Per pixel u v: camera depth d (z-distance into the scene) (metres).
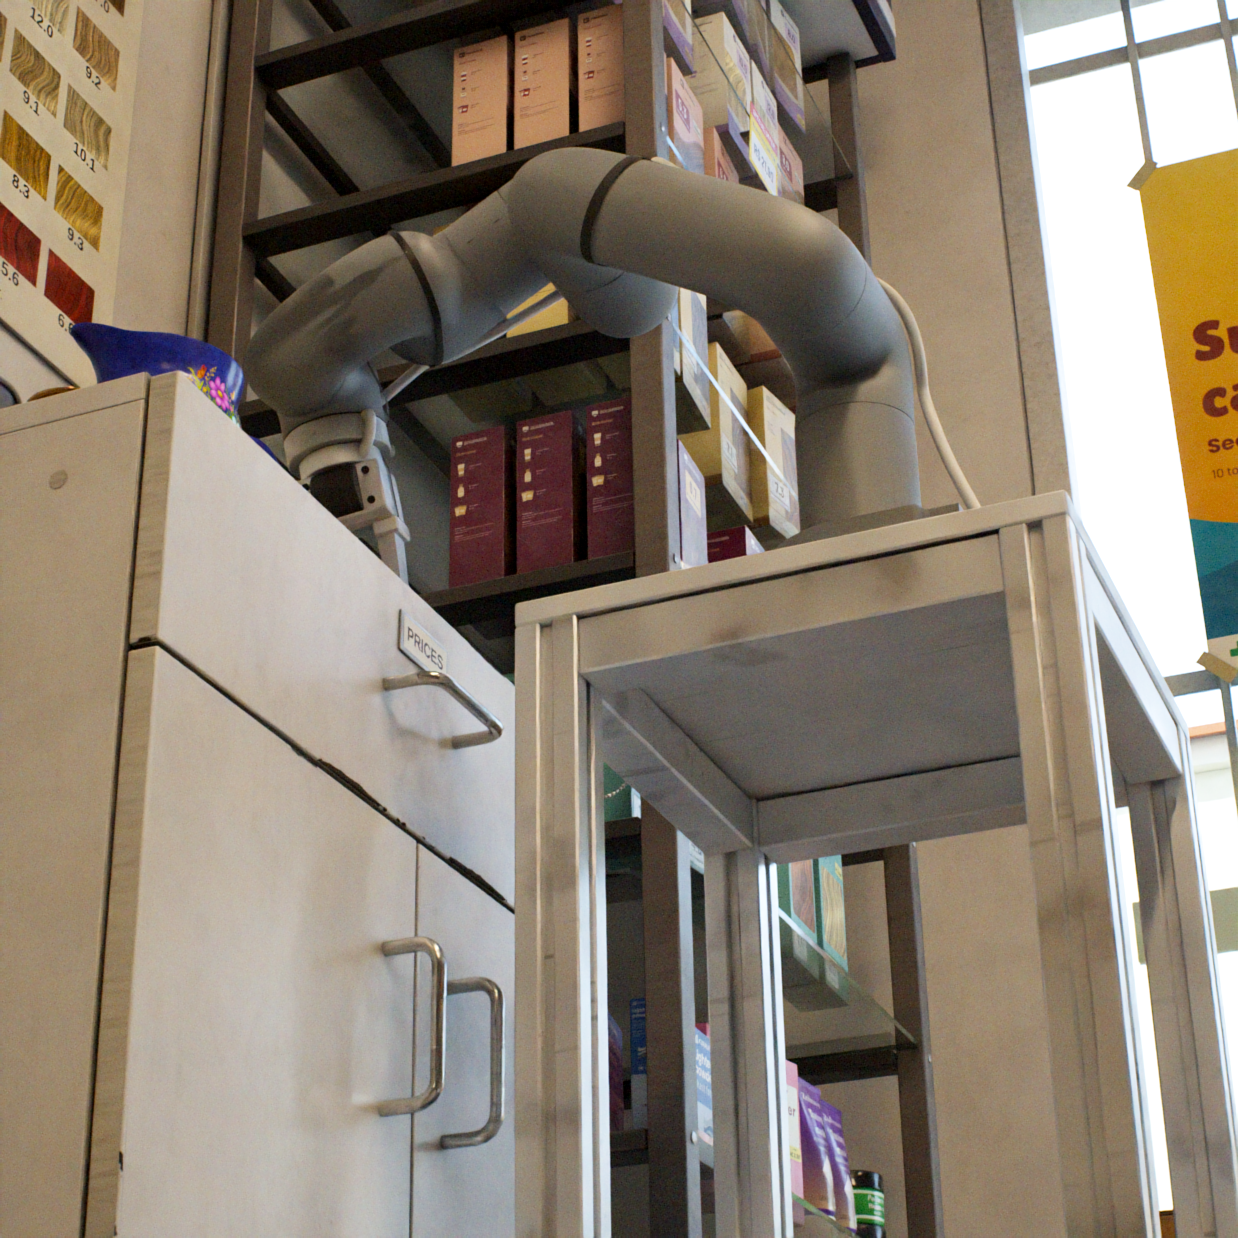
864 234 2.921
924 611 1.380
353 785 1.437
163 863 1.223
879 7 3.017
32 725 1.264
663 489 2.024
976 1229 2.553
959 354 3.010
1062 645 1.328
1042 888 1.275
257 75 2.428
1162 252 3.006
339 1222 1.321
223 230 2.343
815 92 3.267
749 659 1.432
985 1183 2.570
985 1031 2.640
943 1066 2.641
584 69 2.308
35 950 1.204
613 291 1.736
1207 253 2.981
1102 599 1.427
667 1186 1.769
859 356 1.625
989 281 3.038
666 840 1.887
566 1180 1.310
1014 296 3.039
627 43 2.245
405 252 1.773
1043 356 2.987
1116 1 3.363
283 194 2.524
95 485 1.317
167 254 2.292
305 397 1.791
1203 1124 1.501
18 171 2.060
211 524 1.335
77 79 2.182
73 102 2.168
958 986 2.673
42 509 1.325
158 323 2.252
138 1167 1.149
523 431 2.156
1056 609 1.338
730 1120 1.622
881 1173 2.618
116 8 2.274
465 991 1.494
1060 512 1.362
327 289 1.781
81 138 2.170
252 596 1.364
